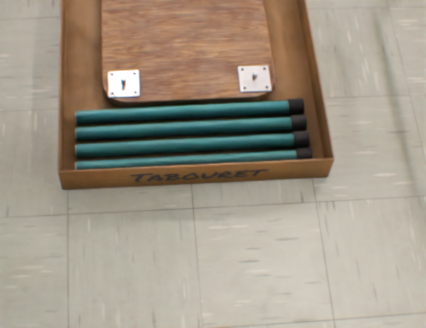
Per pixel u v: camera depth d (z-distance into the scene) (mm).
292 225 1496
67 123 1568
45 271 1428
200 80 1603
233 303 1418
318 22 1727
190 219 1491
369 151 1580
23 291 1408
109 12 1673
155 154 1546
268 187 1531
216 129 1553
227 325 1399
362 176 1553
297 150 1531
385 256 1476
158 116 1563
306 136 1545
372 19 1739
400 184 1549
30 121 1573
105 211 1490
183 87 1593
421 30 1733
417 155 1582
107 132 1536
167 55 1628
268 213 1505
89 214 1485
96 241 1461
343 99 1635
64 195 1501
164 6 1688
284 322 1406
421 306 1432
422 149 1589
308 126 1593
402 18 1745
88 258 1444
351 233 1494
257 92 1596
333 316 1416
